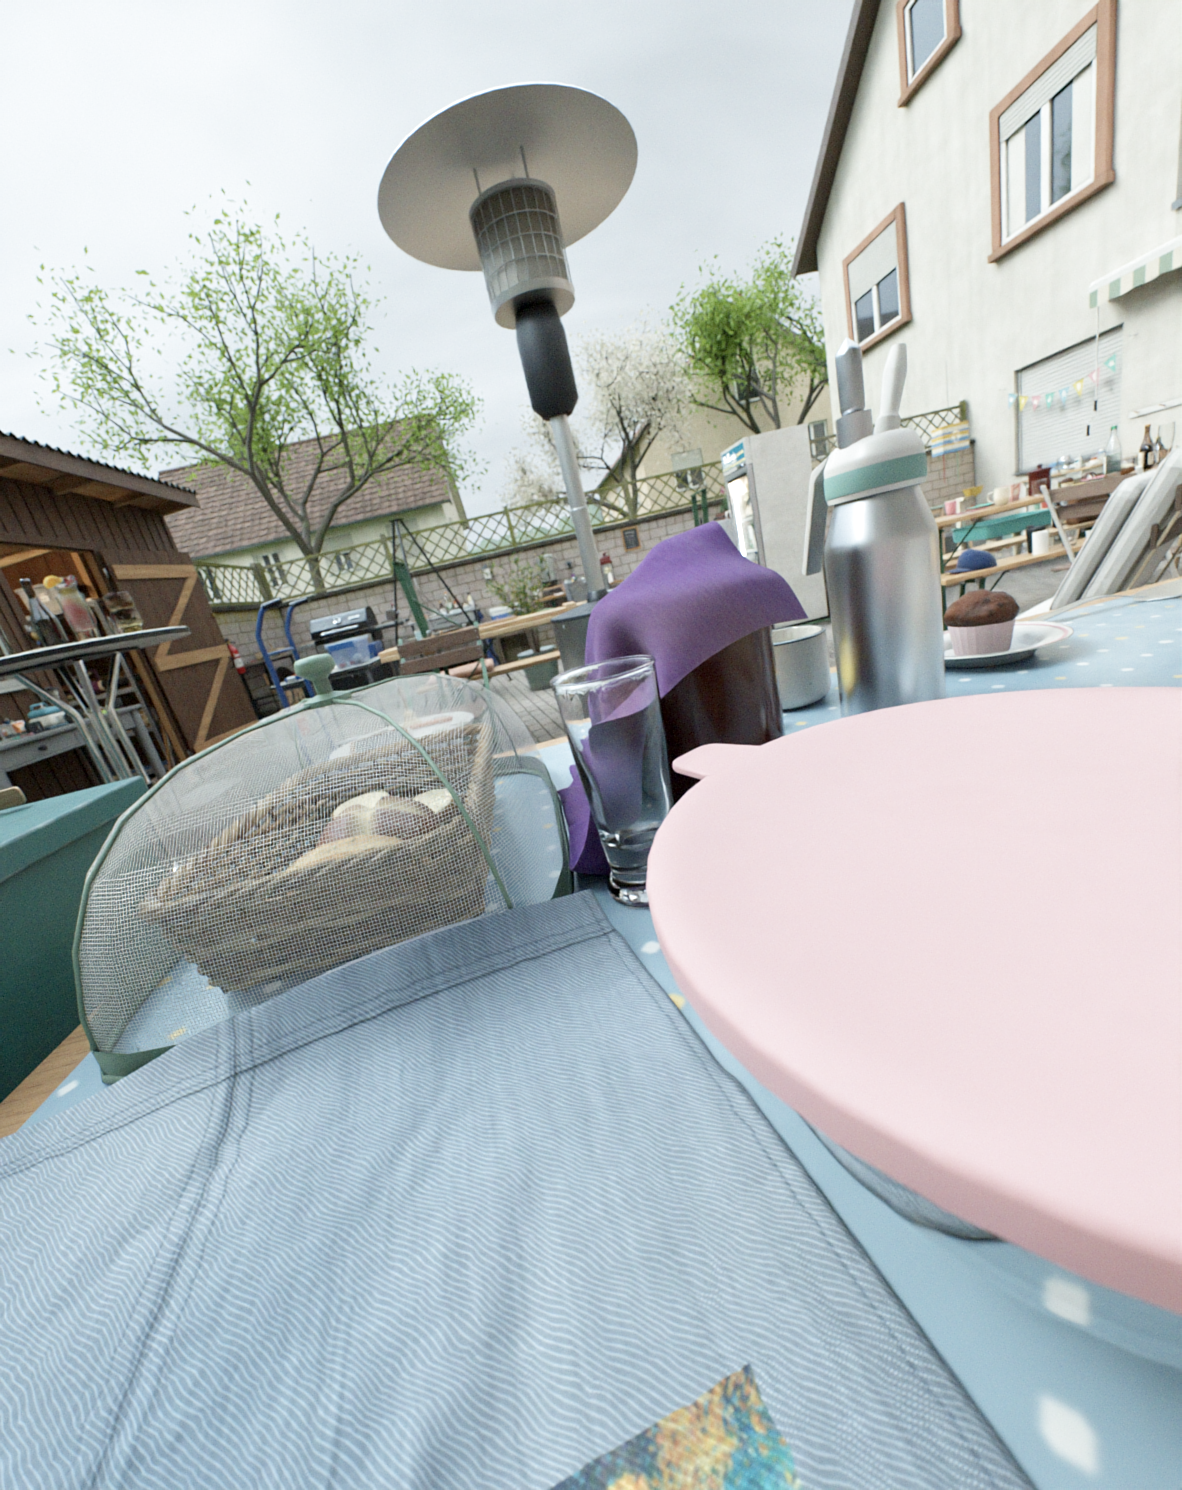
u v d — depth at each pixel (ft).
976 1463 0.354
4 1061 1.128
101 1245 0.629
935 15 23.560
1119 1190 0.224
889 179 27.963
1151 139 17.859
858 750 0.697
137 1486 0.433
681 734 1.256
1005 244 22.841
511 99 4.827
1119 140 18.657
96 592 18.192
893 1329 0.420
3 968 1.171
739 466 17.297
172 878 1.067
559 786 1.724
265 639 22.927
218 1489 0.422
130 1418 0.474
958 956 0.357
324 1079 0.775
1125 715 0.622
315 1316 0.515
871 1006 0.337
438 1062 0.767
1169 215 17.904
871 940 0.388
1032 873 0.414
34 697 11.864
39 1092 0.919
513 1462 0.400
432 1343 0.476
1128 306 19.592
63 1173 0.736
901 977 0.352
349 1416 0.444
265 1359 0.492
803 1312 0.440
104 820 1.477
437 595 25.676
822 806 0.583
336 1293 0.529
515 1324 0.475
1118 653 1.709
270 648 23.158
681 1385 0.418
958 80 23.360
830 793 0.606
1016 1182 0.236
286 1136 0.711
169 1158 0.719
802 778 0.658
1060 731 0.621
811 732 0.779
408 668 9.339
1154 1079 0.262
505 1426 0.418
